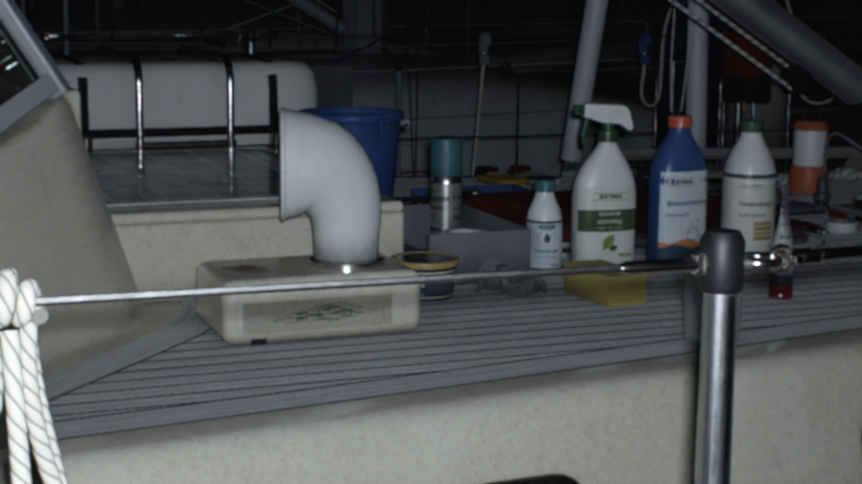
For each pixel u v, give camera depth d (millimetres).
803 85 3021
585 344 2001
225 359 1907
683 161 2499
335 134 2024
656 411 1846
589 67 3632
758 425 1921
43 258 1938
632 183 2480
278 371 1852
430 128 6705
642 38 4577
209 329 2066
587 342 2012
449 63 7353
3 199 1895
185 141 3038
